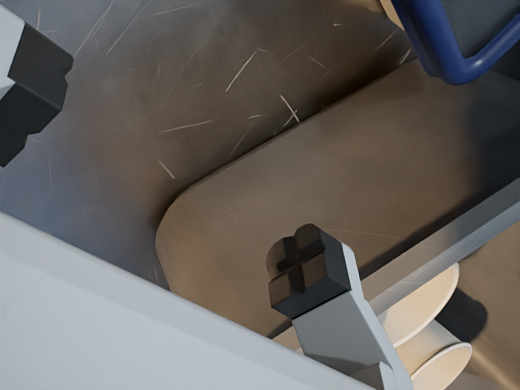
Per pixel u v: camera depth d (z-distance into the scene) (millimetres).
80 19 244
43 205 292
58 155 279
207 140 322
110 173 302
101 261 71
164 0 259
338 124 330
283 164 318
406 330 391
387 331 391
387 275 230
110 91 272
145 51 269
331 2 308
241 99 317
